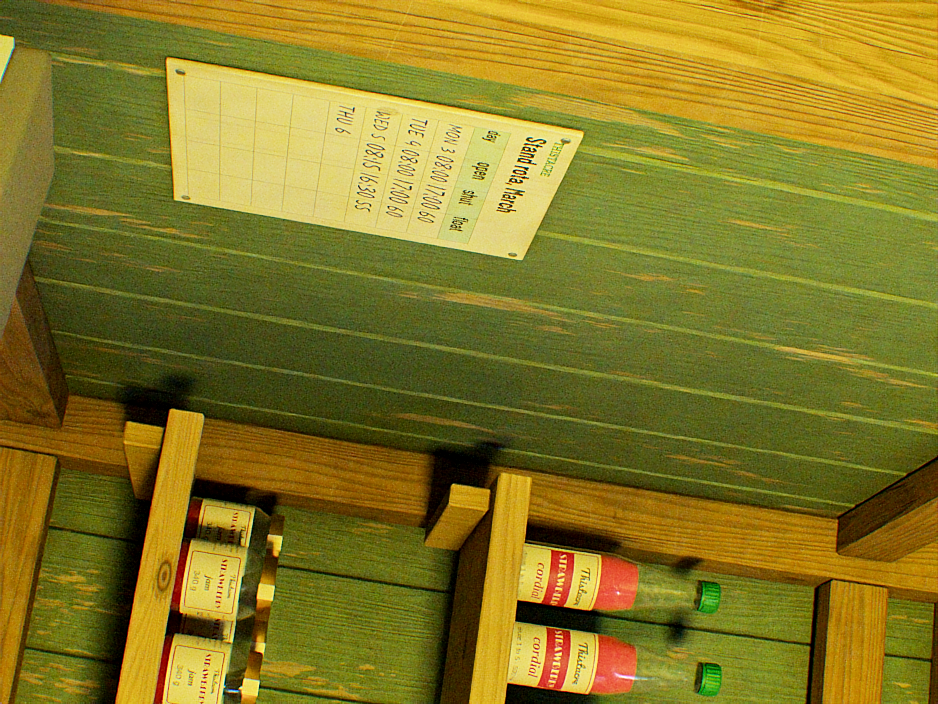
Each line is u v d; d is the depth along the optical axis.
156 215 1.196
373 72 0.944
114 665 1.664
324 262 1.243
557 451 1.654
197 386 1.601
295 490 1.681
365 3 0.739
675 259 1.150
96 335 1.490
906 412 1.403
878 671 1.714
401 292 1.285
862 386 1.353
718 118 0.799
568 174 1.040
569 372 1.414
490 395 1.506
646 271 1.177
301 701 1.681
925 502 1.515
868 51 0.755
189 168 1.094
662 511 1.731
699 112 0.796
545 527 1.707
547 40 0.750
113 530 1.708
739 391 1.407
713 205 1.055
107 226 1.229
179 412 1.429
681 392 1.426
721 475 1.662
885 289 1.147
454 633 1.614
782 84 0.758
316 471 1.690
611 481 1.737
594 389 1.450
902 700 1.775
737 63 0.746
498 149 1.008
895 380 1.329
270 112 0.999
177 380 1.591
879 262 1.104
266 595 1.471
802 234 1.079
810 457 1.570
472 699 1.414
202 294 1.349
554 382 1.445
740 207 1.052
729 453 1.584
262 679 1.682
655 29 0.740
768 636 1.779
